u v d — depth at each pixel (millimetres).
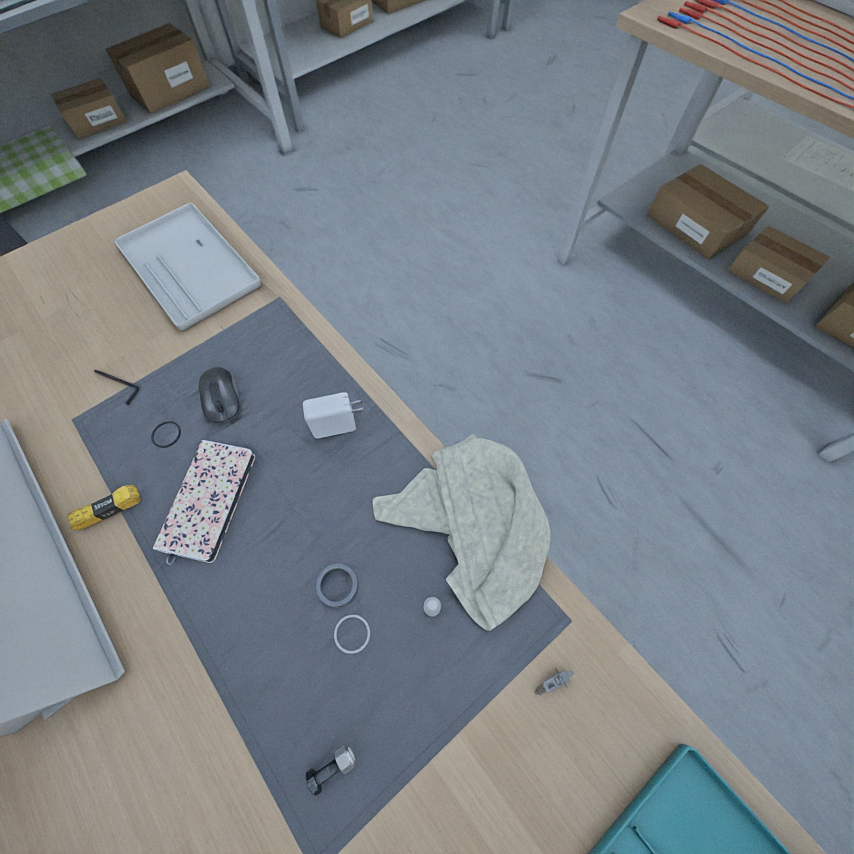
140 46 2200
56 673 532
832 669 1318
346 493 682
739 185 1888
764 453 1609
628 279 1975
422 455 705
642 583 1432
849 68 1115
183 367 790
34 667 521
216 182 2340
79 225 957
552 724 549
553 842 502
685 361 1784
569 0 3034
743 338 1823
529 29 2895
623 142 2381
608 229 2110
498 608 585
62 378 789
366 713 558
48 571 614
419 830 509
